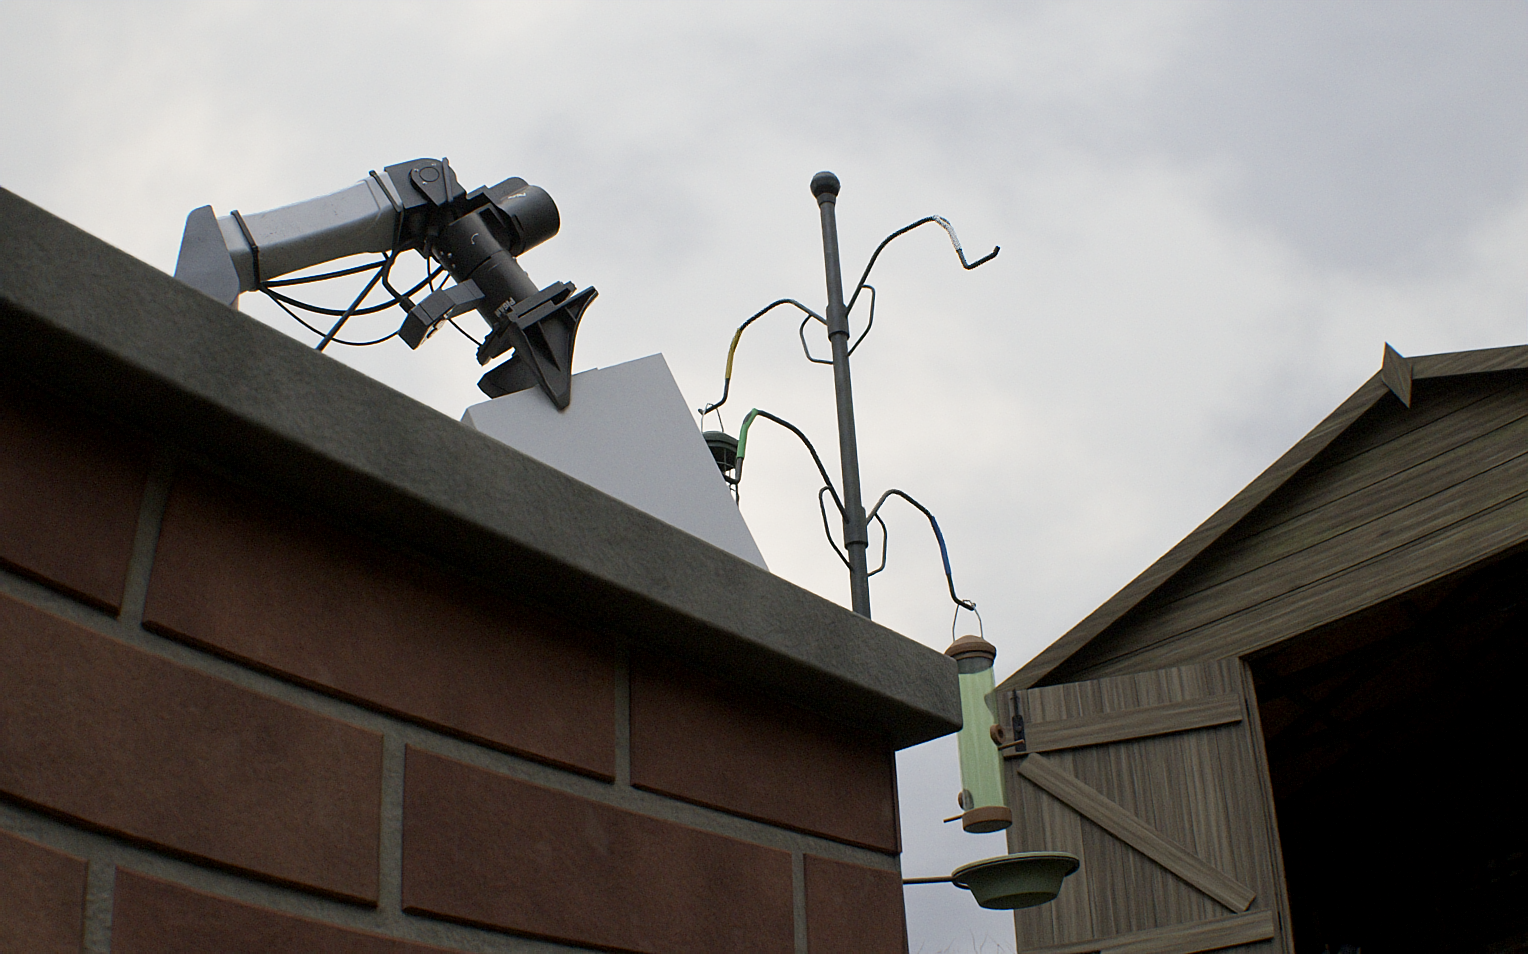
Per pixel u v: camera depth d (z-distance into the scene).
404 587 0.460
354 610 0.437
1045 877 1.435
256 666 0.396
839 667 0.611
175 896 0.335
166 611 0.372
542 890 0.454
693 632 0.550
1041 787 3.598
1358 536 3.554
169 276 0.385
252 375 0.402
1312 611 3.580
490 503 0.473
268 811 0.375
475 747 0.461
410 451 0.450
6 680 0.313
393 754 0.430
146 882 0.329
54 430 0.357
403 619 0.454
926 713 0.658
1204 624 3.836
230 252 0.983
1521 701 5.970
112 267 0.366
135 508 0.375
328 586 0.432
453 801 0.439
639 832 0.506
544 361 1.076
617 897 0.482
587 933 0.463
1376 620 4.816
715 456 1.999
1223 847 3.391
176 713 0.361
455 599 0.478
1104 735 3.628
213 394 0.386
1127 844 3.463
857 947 0.584
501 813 0.455
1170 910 3.333
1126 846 3.461
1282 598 3.669
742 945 0.526
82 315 0.351
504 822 0.454
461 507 0.460
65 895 0.303
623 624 0.540
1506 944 5.415
